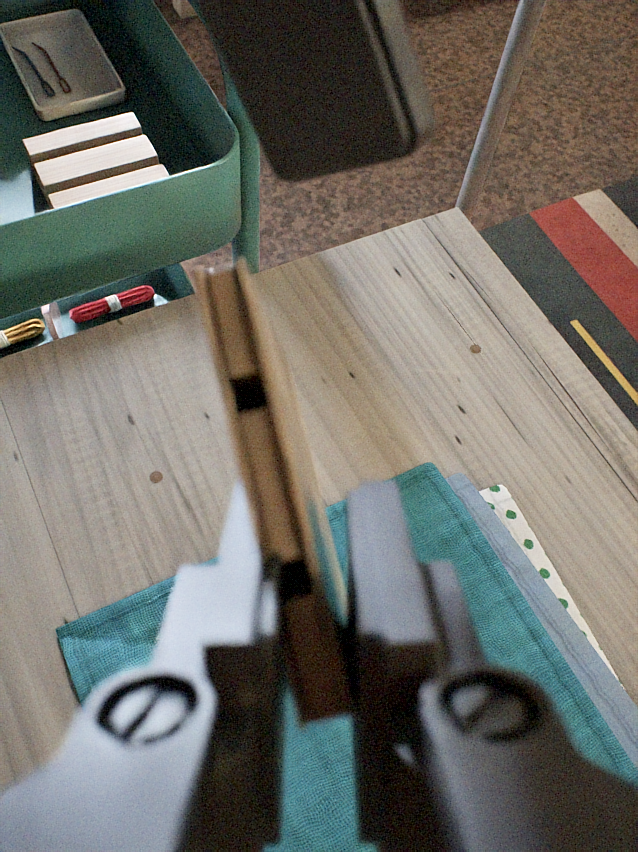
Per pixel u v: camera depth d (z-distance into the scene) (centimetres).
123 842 5.4
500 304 43.1
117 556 33.9
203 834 6.8
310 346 40.6
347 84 10.8
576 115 169.8
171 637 8.5
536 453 38.3
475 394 39.8
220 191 46.2
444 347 41.2
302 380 39.5
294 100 11.6
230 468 36.6
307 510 9.5
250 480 9.1
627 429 39.4
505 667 7.2
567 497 37.1
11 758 29.5
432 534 35.1
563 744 6.2
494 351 41.4
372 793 8.0
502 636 32.9
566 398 40.1
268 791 8.0
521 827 5.5
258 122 12.4
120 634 31.9
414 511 35.8
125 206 43.5
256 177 51.5
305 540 8.8
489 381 40.3
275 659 7.8
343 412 38.7
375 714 7.6
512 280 44.1
